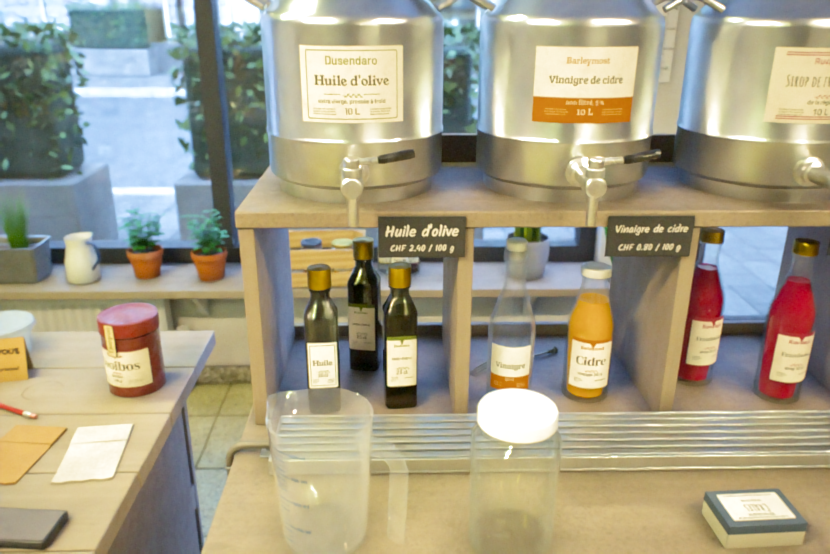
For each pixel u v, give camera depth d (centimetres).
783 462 92.4
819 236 113.6
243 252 92.2
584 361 104.8
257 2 89.9
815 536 81.1
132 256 239.1
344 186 82.5
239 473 91.2
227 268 253.9
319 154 90.9
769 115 91.2
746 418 100.2
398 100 89.4
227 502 86.0
